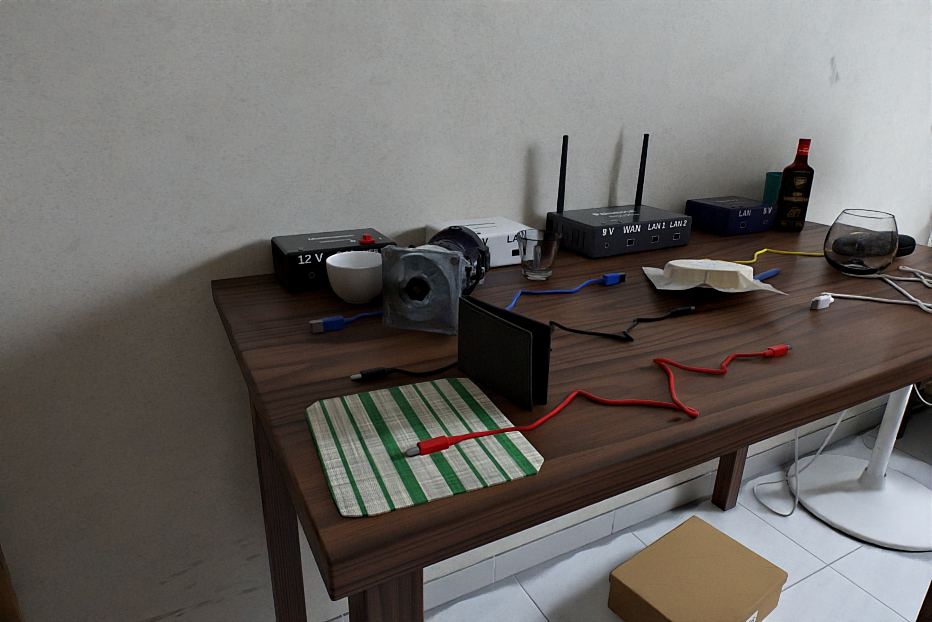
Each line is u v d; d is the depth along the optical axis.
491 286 0.809
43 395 0.759
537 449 0.447
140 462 0.846
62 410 0.776
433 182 0.922
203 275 0.805
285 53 0.766
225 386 0.869
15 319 0.719
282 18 0.751
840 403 0.563
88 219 0.721
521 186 1.001
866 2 1.266
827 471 1.641
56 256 0.718
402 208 0.912
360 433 0.458
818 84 1.277
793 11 1.172
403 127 0.871
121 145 0.713
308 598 1.067
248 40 0.741
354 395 0.514
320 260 0.764
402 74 0.846
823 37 1.237
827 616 1.223
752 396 0.533
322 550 0.347
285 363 0.573
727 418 0.496
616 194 1.107
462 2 0.853
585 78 0.993
